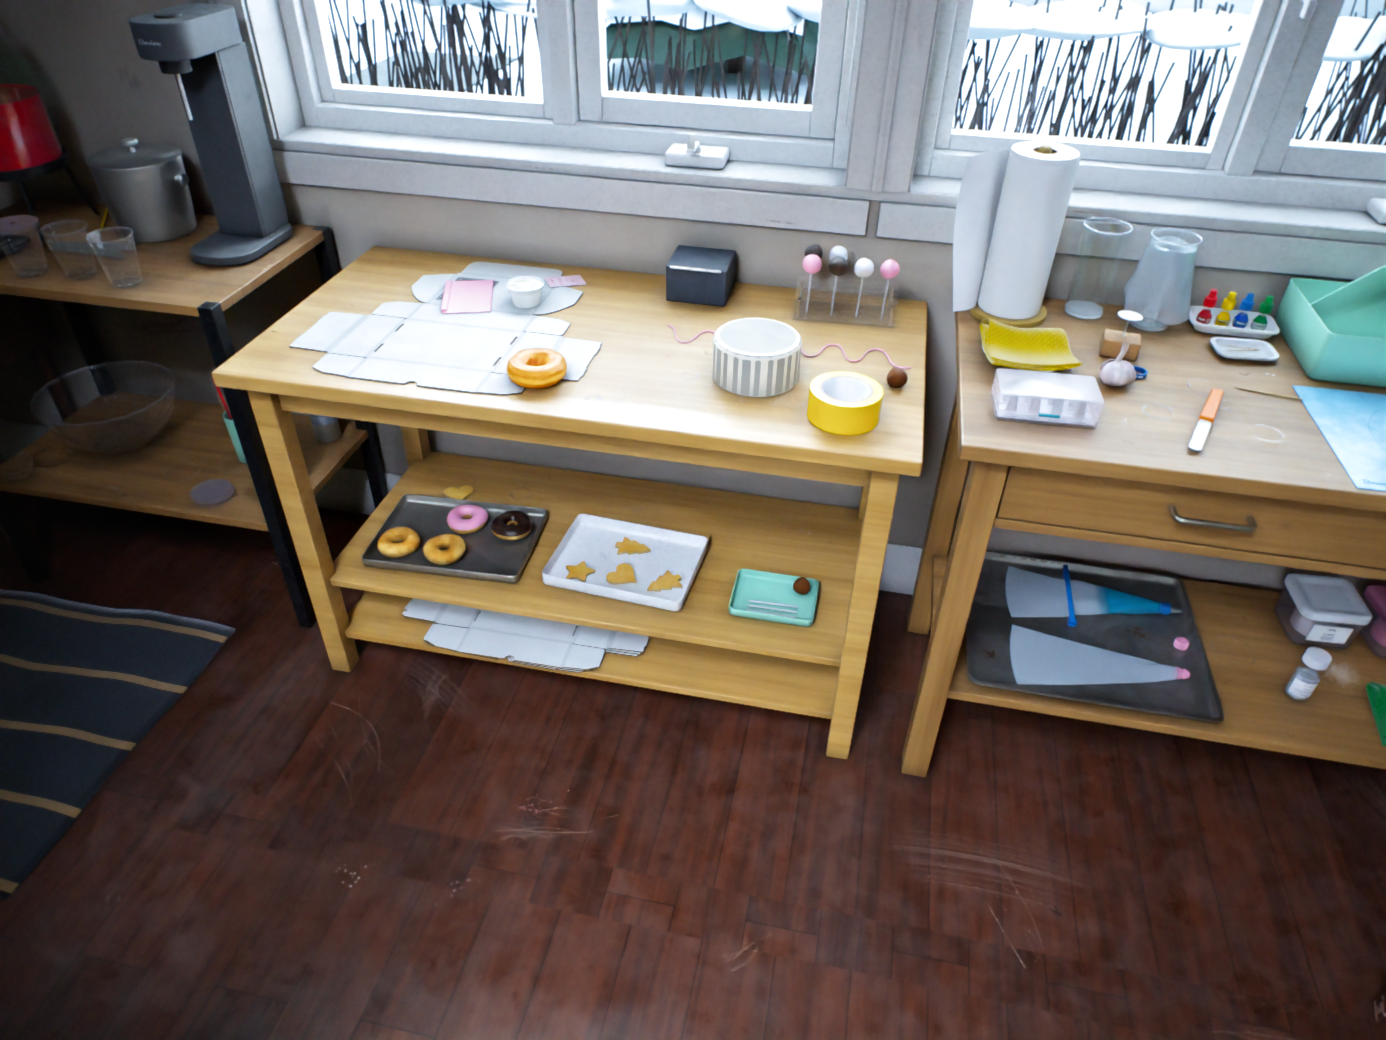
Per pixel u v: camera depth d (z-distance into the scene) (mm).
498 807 1836
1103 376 1537
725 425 1514
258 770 1895
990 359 1575
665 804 1848
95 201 2168
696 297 1863
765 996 1555
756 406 1563
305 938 1621
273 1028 1502
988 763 1940
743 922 1657
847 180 1787
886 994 1561
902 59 1643
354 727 1986
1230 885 1730
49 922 1636
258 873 1716
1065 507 1477
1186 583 2028
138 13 1886
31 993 1539
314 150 1978
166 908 1660
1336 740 1694
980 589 1999
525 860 1746
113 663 2112
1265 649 1873
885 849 1777
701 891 1702
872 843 1786
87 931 1624
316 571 1930
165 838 1770
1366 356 1539
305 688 2070
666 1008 1537
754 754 1948
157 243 1970
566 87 1903
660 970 1587
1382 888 1730
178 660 2119
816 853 1768
